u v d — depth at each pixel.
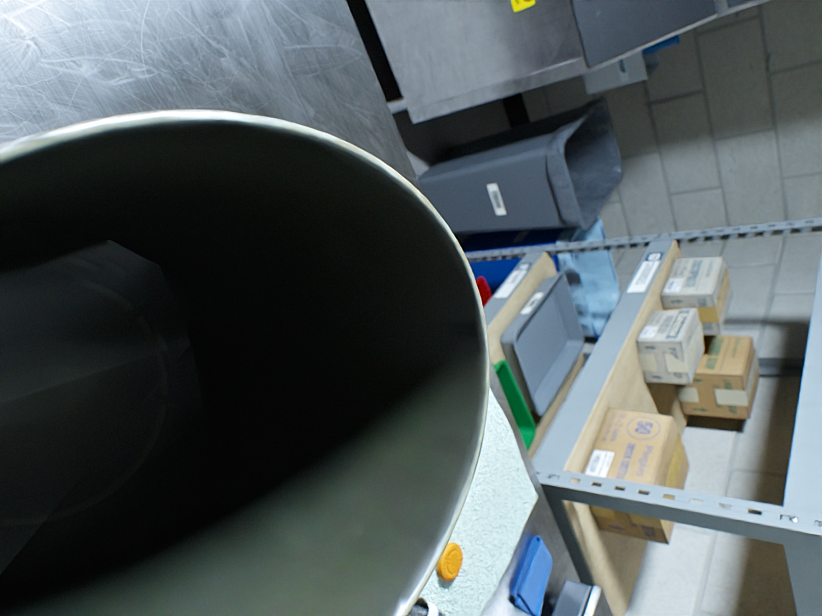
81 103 0.431
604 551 1.172
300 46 0.591
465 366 0.289
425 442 0.290
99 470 0.327
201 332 0.383
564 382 1.912
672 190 2.463
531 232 2.150
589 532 1.121
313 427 0.330
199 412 0.377
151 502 0.329
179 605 0.263
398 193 0.246
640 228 2.636
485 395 0.283
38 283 0.311
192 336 0.389
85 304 0.332
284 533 0.290
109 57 0.447
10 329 0.308
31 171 0.158
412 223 0.263
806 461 0.876
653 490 0.933
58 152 0.149
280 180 0.244
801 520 0.802
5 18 0.396
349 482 0.299
